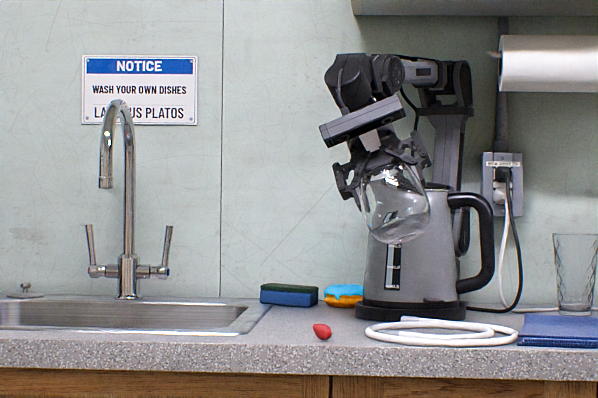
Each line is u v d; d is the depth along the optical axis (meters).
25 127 2.278
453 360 1.609
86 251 2.274
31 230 2.281
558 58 1.993
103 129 2.003
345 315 1.988
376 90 1.833
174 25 2.256
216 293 2.258
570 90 2.028
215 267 2.258
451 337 1.668
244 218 2.252
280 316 1.962
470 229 2.224
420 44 2.225
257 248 2.251
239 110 2.250
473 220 2.223
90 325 2.147
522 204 2.217
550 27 2.208
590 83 2.006
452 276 1.927
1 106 2.281
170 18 2.257
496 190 2.151
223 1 2.254
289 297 2.114
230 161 2.252
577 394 1.638
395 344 1.642
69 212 2.275
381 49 2.230
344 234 2.240
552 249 2.214
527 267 2.218
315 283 2.245
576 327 1.760
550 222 2.214
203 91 2.254
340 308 2.096
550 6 2.077
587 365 1.597
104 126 2.005
